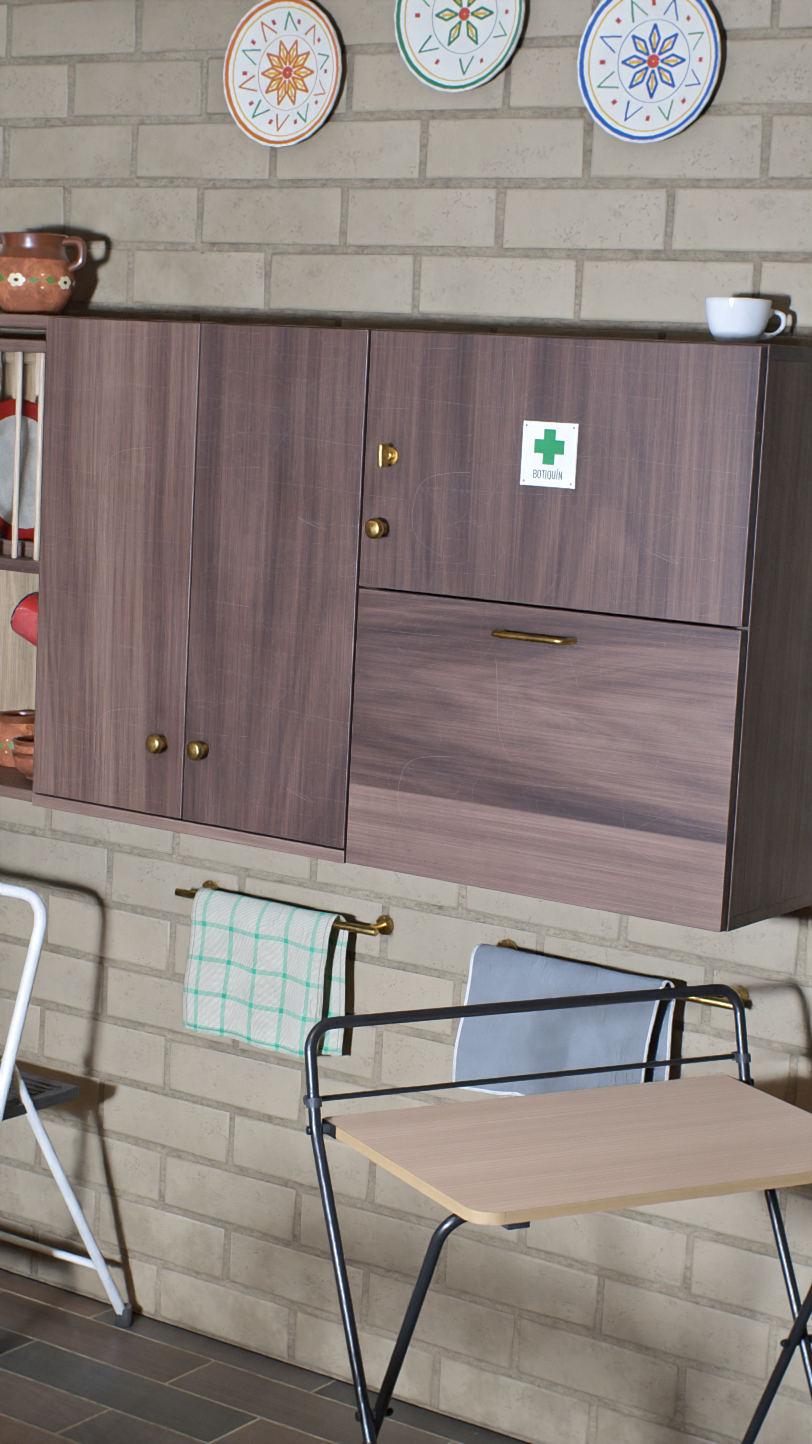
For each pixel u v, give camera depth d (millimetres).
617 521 3488
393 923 4139
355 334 3712
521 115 3871
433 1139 3160
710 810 3444
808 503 3511
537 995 3893
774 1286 3793
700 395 3398
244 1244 4383
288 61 4100
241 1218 4380
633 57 3740
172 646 3965
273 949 4185
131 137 4314
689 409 3410
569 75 3813
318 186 4100
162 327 3920
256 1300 4378
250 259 4190
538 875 3613
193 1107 4421
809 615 3558
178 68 4241
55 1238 4642
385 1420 4134
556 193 3844
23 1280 4676
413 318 4017
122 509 3999
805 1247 3757
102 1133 4555
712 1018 3813
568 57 3811
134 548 3992
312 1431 4077
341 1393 4235
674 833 3480
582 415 3506
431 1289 4163
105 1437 4016
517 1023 3922
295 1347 4336
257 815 3896
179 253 4275
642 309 3776
